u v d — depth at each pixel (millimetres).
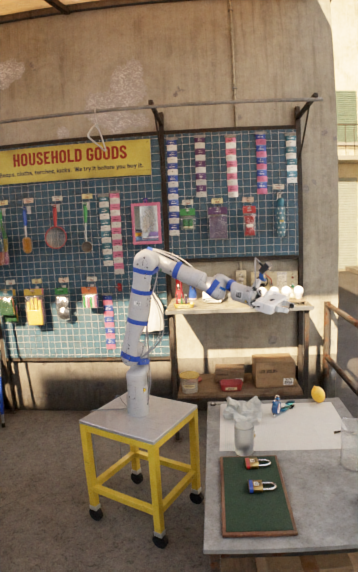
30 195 2720
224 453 1380
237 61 2533
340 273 10733
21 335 2894
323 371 2790
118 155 2629
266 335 2826
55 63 2603
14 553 1572
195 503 1900
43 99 2650
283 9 2453
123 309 2812
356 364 3729
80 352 2886
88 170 2658
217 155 2601
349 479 1175
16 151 2665
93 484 1757
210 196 2648
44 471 2209
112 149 2625
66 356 2898
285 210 2631
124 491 2020
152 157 2629
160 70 2573
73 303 2828
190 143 2598
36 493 2002
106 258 2748
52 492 2013
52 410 3030
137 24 2529
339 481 1170
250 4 2461
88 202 2695
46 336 2882
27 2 2318
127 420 1700
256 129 2567
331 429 1494
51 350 2898
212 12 2486
